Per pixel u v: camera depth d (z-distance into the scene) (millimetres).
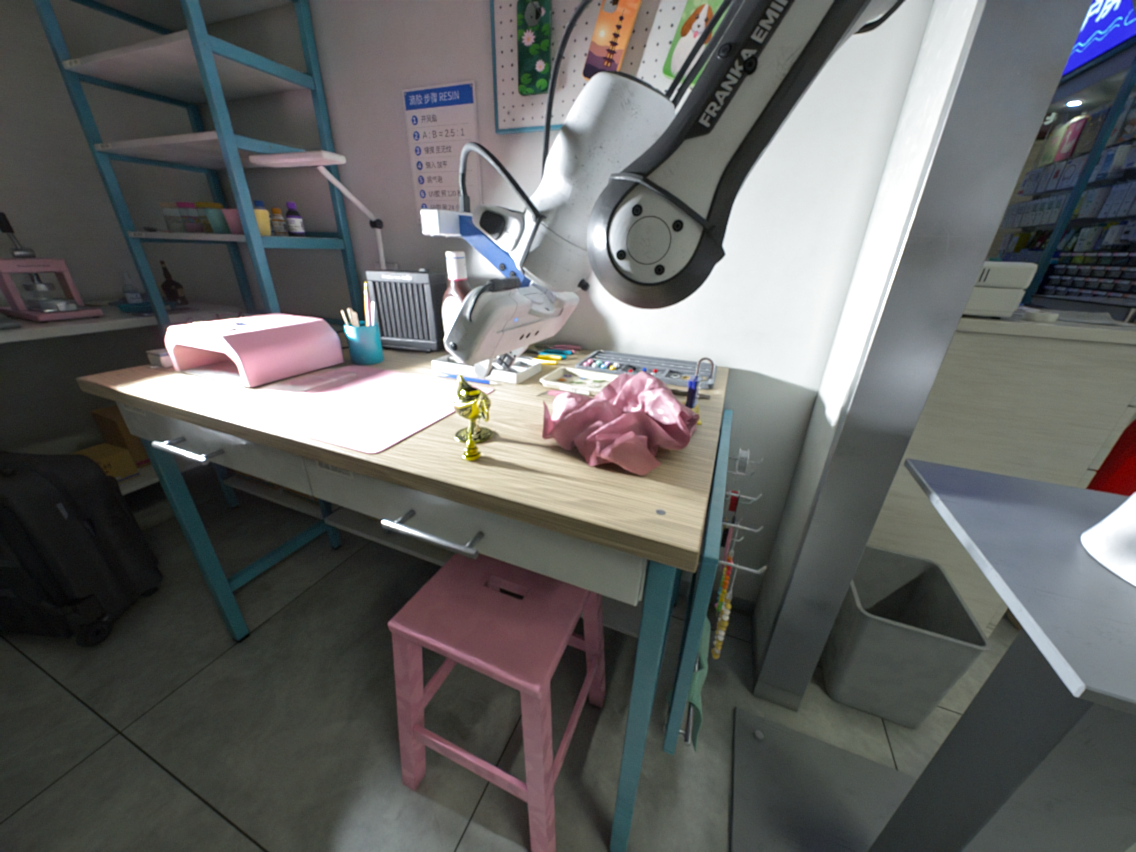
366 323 893
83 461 1032
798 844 730
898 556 1028
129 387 708
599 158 330
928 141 553
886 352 626
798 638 877
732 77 235
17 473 938
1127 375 787
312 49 1050
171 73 1037
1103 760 383
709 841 739
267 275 1046
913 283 583
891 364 630
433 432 577
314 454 541
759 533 1091
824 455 764
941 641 810
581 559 451
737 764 842
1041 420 862
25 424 1503
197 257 1570
